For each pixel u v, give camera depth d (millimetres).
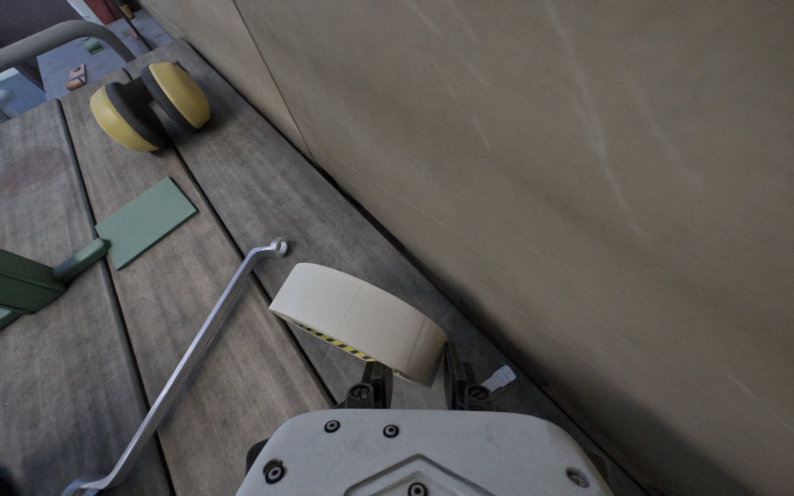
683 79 52
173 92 351
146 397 246
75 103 509
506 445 82
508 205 113
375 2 100
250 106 429
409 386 217
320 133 257
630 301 95
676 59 51
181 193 350
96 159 417
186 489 205
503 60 77
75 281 311
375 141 174
